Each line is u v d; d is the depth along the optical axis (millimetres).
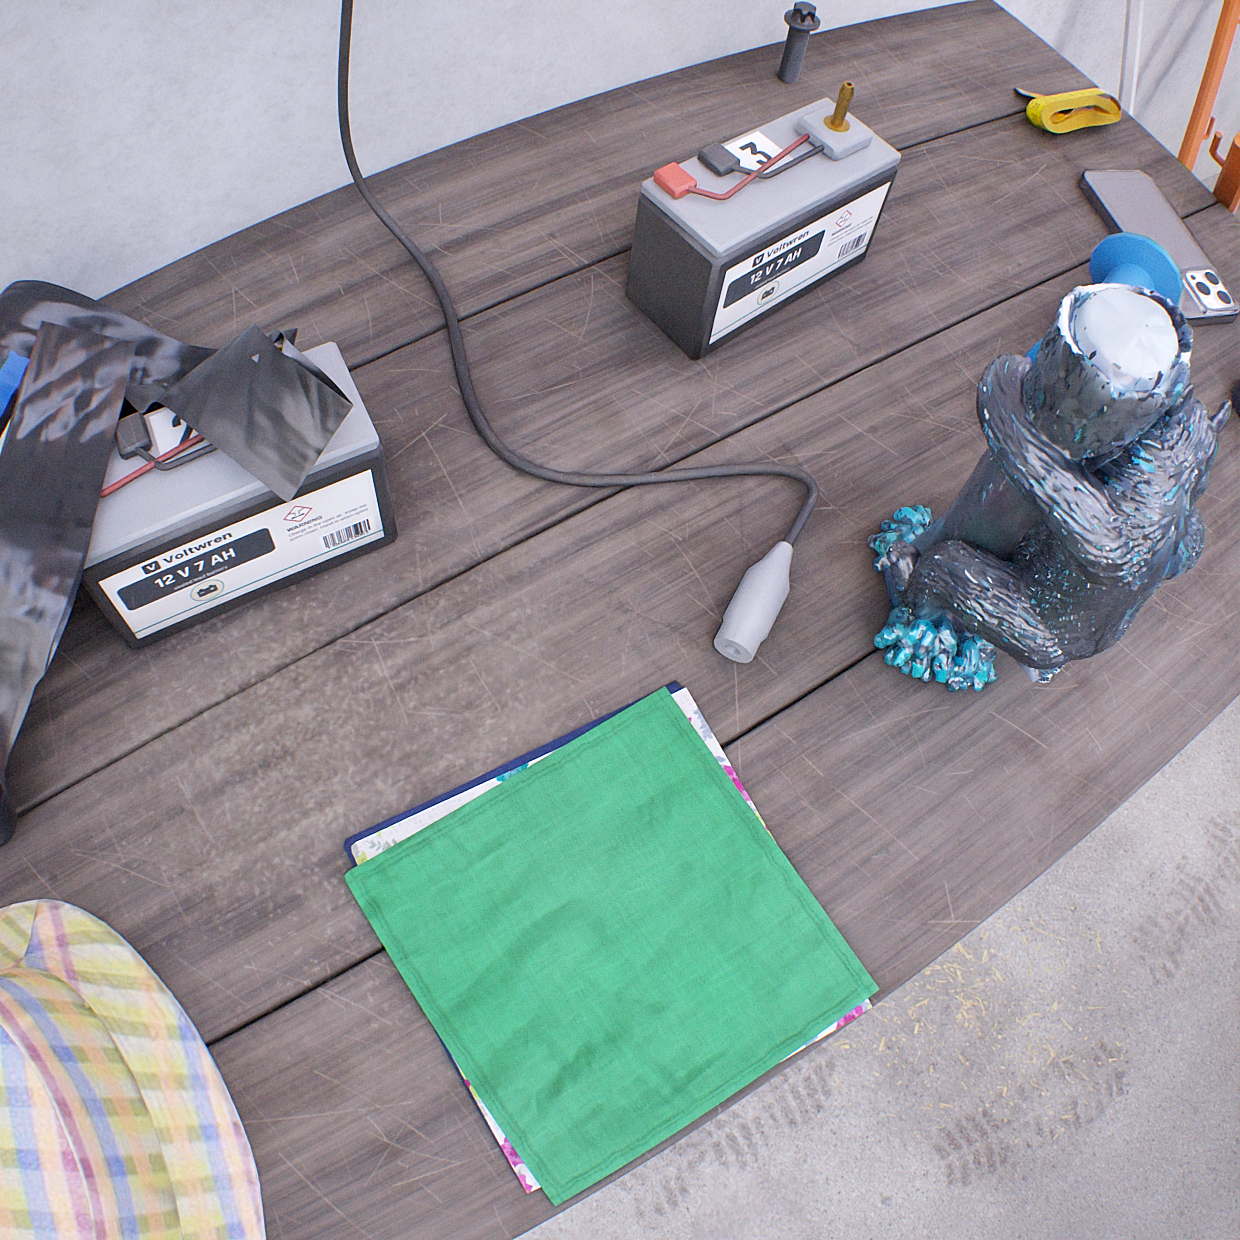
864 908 500
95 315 552
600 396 610
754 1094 1248
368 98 617
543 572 559
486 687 530
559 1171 432
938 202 712
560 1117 443
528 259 650
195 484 455
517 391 606
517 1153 435
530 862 492
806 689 546
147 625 501
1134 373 354
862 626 564
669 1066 458
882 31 803
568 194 677
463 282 637
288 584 538
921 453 615
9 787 480
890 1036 1292
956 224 704
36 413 439
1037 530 454
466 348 616
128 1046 406
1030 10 910
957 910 503
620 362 621
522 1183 429
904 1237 1175
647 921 485
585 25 664
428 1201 423
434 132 675
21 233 532
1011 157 747
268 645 527
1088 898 1390
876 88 764
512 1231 421
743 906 492
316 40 554
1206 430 387
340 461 474
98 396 453
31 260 553
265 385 439
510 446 590
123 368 461
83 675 509
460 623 543
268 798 495
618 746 520
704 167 568
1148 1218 1189
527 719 525
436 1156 433
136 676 513
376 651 532
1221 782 1483
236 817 489
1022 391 415
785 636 557
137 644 512
